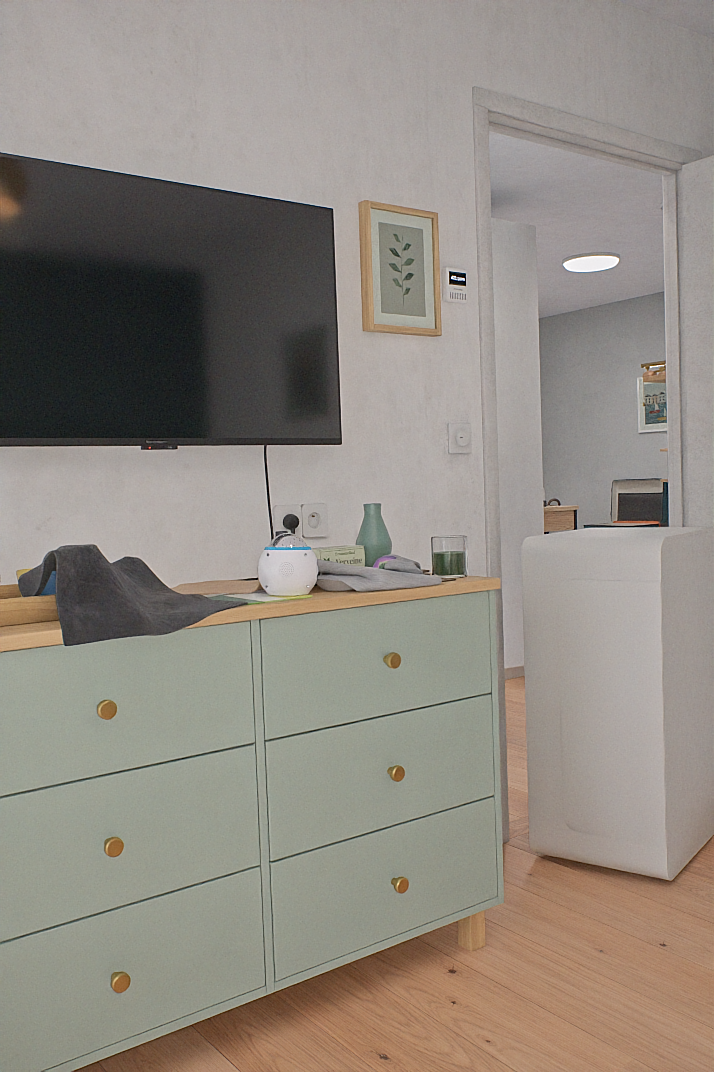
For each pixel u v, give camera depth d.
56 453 2.004
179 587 2.108
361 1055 1.761
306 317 2.268
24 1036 1.527
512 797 3.167
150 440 2.044
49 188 1.909
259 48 2.267
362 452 2.465
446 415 2.629
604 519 8.400
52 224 1.914
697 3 3.047
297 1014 1.907
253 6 2.255
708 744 2.698
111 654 1.600
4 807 1.502
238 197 2.156
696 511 3.238
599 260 6.380
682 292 3.282
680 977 1.994
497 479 2.730
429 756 2.010
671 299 3.305
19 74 1.945
